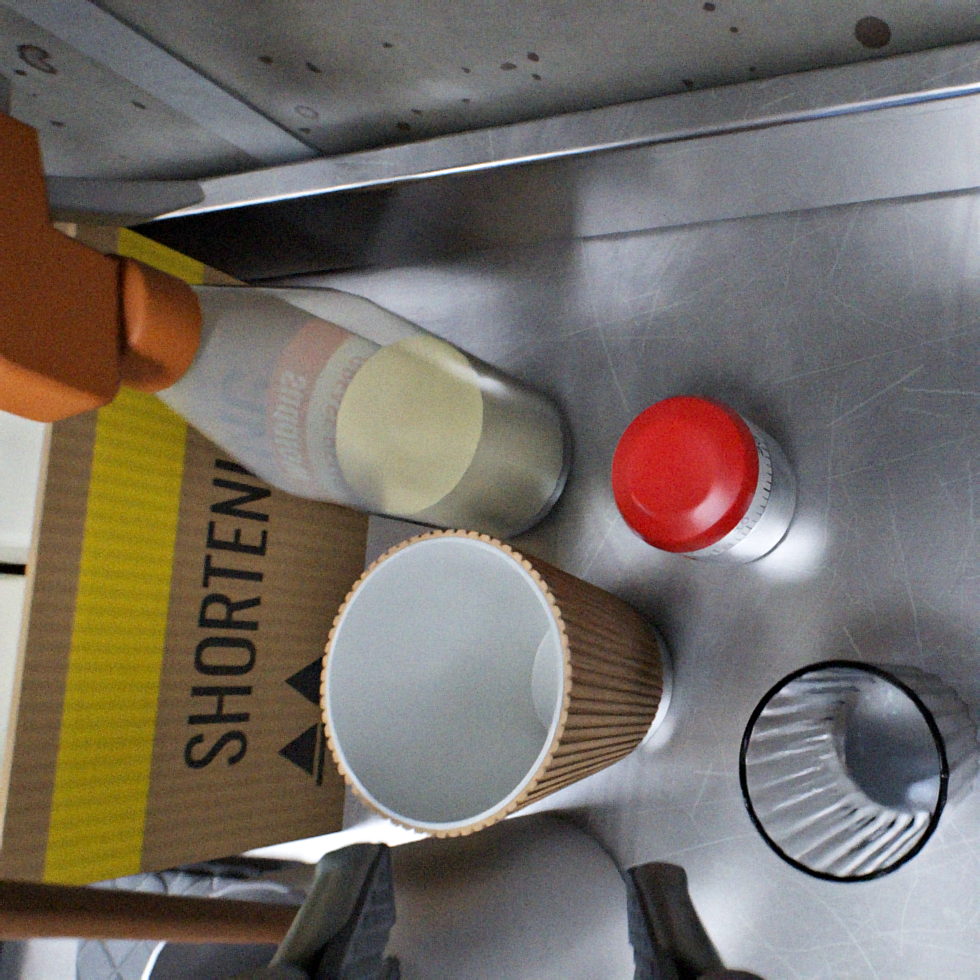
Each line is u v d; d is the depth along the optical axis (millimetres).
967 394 385
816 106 344
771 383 414
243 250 483
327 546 453
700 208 418
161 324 271
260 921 258
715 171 386
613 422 438
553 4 326
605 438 439
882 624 386
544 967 338
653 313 438
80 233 344
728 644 407
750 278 423
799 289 415
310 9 334
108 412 354
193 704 387
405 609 358
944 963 363
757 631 403
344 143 422
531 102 385
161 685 374
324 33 346
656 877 203
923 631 380
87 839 347
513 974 321
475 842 363
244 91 385
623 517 367
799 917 383
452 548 336
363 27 342
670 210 421
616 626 358
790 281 416
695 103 361
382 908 187
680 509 353
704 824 401
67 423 340
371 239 464
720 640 408
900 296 399
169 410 377
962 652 374
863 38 337
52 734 336
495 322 467
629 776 415
